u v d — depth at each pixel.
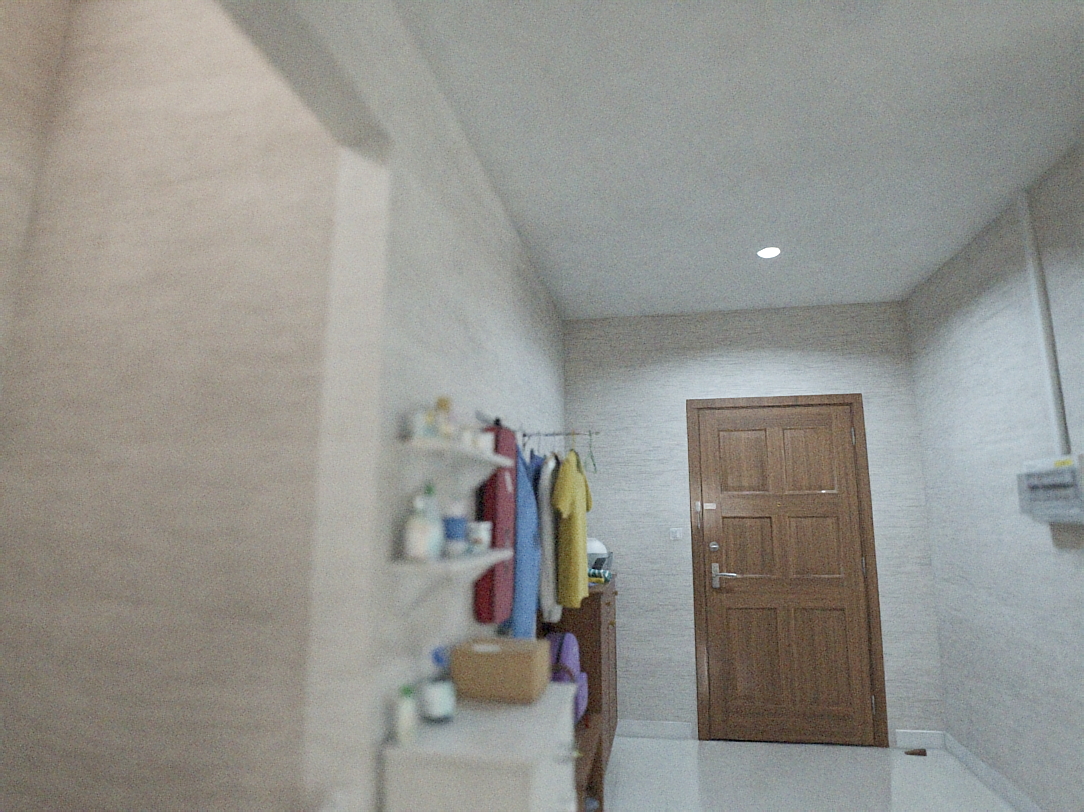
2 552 1.567
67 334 1.649
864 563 3.629
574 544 2.553
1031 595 2.551
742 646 3.688
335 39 1.275
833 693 3.549
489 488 2.103
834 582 3.650
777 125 2.095
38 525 1.559
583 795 2.109
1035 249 2.431
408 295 1.625
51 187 1.758
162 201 1.664
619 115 2.048
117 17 1.834
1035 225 2.436
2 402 1.653
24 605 1.526
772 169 2.372
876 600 3.578
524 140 2.188
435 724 1.494
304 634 1.370
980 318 2.918
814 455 3.800
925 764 3.180
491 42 1.718
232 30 1.728
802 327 3.944
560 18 1.633
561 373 4.080
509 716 1.556
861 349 3.851
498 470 2.117
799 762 3.266
